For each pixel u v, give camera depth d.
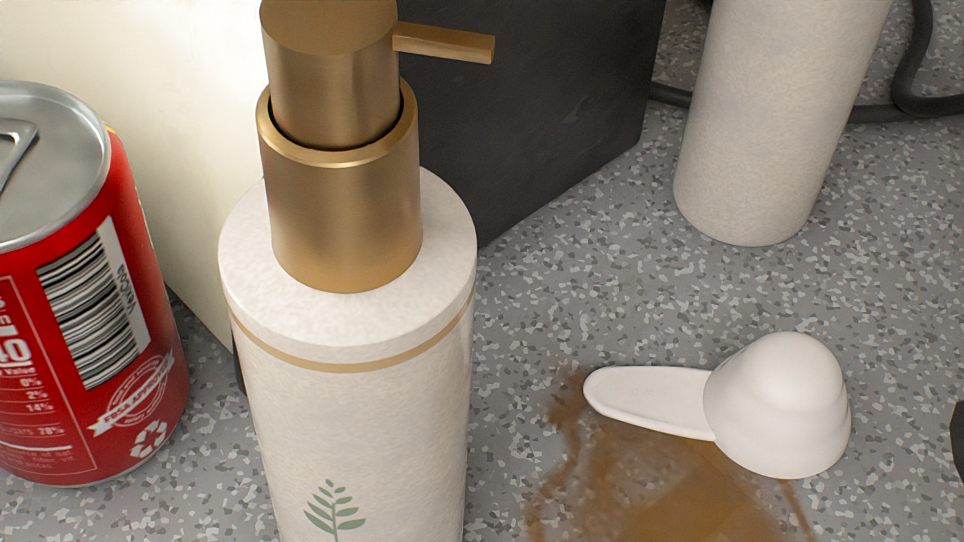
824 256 0.443
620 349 0.413
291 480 0.288
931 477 0.384
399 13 0.322
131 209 0.315
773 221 0.433
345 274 0.236
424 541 0.315
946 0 0.542
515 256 0.438
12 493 0.372
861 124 0.489
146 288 0.334
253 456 0.382
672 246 0.444
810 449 0.376
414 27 0.204
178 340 0.374
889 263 0.441
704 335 0.418
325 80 0.200
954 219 0.456
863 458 0.388
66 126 0.315
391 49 0.205
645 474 0.382
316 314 0.238
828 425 0.373
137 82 0.377
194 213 0.372
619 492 0.376
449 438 0.285
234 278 0.244
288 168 0.216
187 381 0.386
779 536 0.368
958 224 0.455
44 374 0.320
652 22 0.423
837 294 0.431
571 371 0.406
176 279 0.403
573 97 0.416
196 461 0.380
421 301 0.241
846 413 0.382
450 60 0.352
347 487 0.281
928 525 0.373
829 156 0.418
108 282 0.312
